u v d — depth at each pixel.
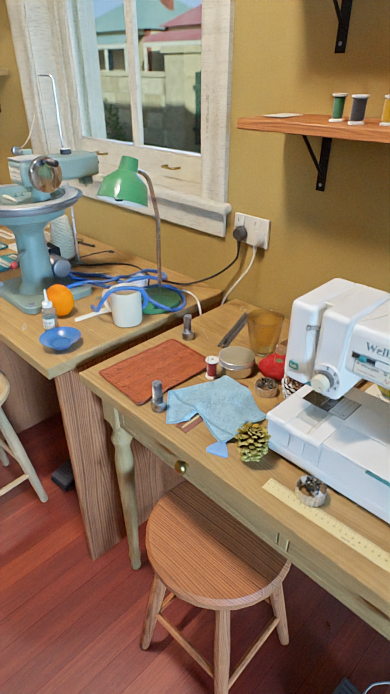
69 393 1.108
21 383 1.863
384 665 1.192
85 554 1.464
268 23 1.003
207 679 1.167
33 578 1.398
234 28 1.064
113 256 1.644
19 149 1.207
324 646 1.231
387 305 0.674
